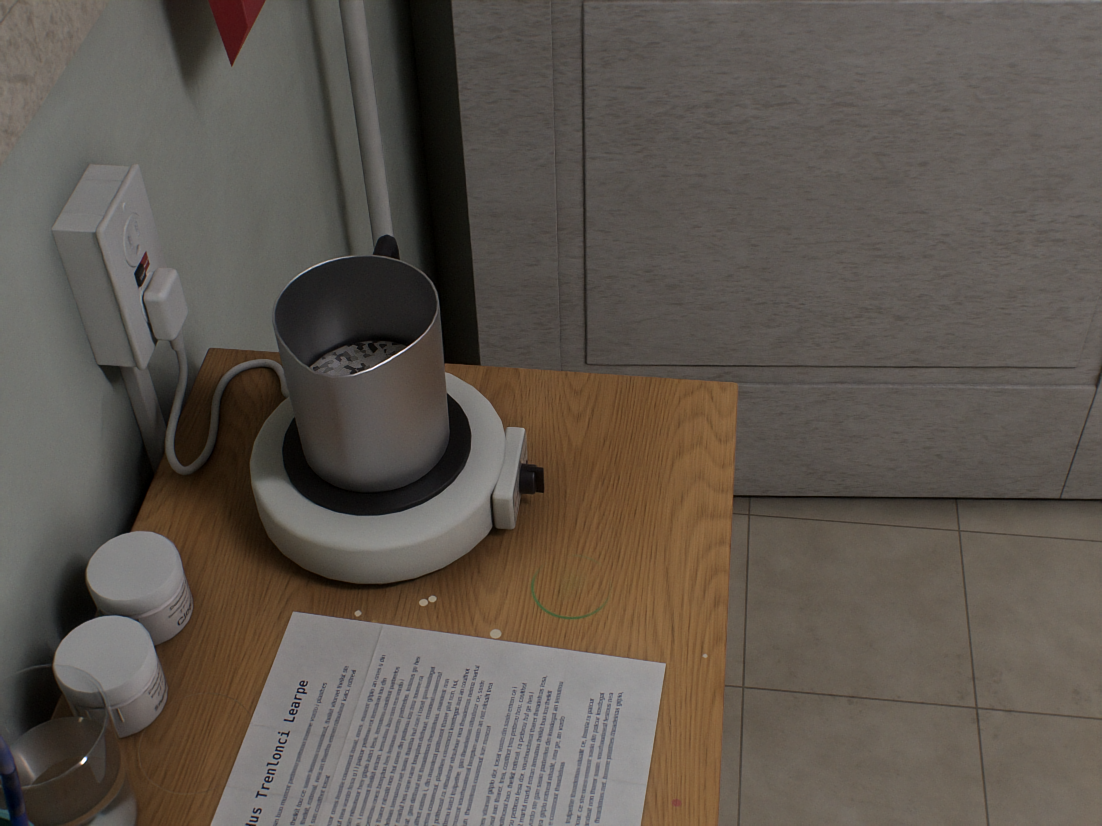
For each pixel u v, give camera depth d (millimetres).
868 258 1829
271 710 864
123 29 950
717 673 876
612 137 1714
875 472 2108
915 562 2072
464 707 862
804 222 1793
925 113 1675
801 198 1767
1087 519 2121
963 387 1981
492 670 880
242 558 949
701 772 828
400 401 861
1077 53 1613
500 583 929
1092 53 1612
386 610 916
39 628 888
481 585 928
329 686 875
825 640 1981
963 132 1691
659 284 1872
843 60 1630
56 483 898
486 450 944
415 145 1886
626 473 993
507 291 1887
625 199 1777
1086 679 1926
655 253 1836
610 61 1641
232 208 1189
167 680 882
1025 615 2002
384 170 1456
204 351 1146
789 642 1980
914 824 1783
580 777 827
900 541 2100
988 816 1789
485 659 886
